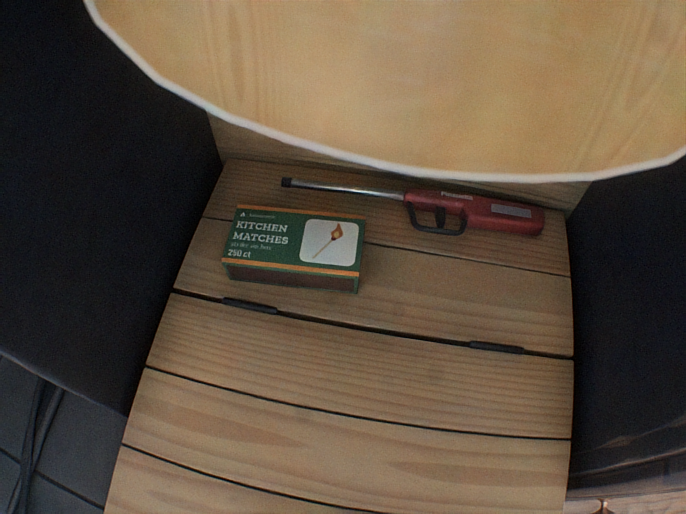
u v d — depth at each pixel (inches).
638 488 9.22
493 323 14.58
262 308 14.82
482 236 16.44
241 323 14.70
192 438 12.59
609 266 12.96
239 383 13.60
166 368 13.81
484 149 7.61
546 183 16.15
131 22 6.47
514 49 5.78
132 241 12.87
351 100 7.35
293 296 15.22
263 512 11.42
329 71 6.92
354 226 15.09
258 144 17.79
